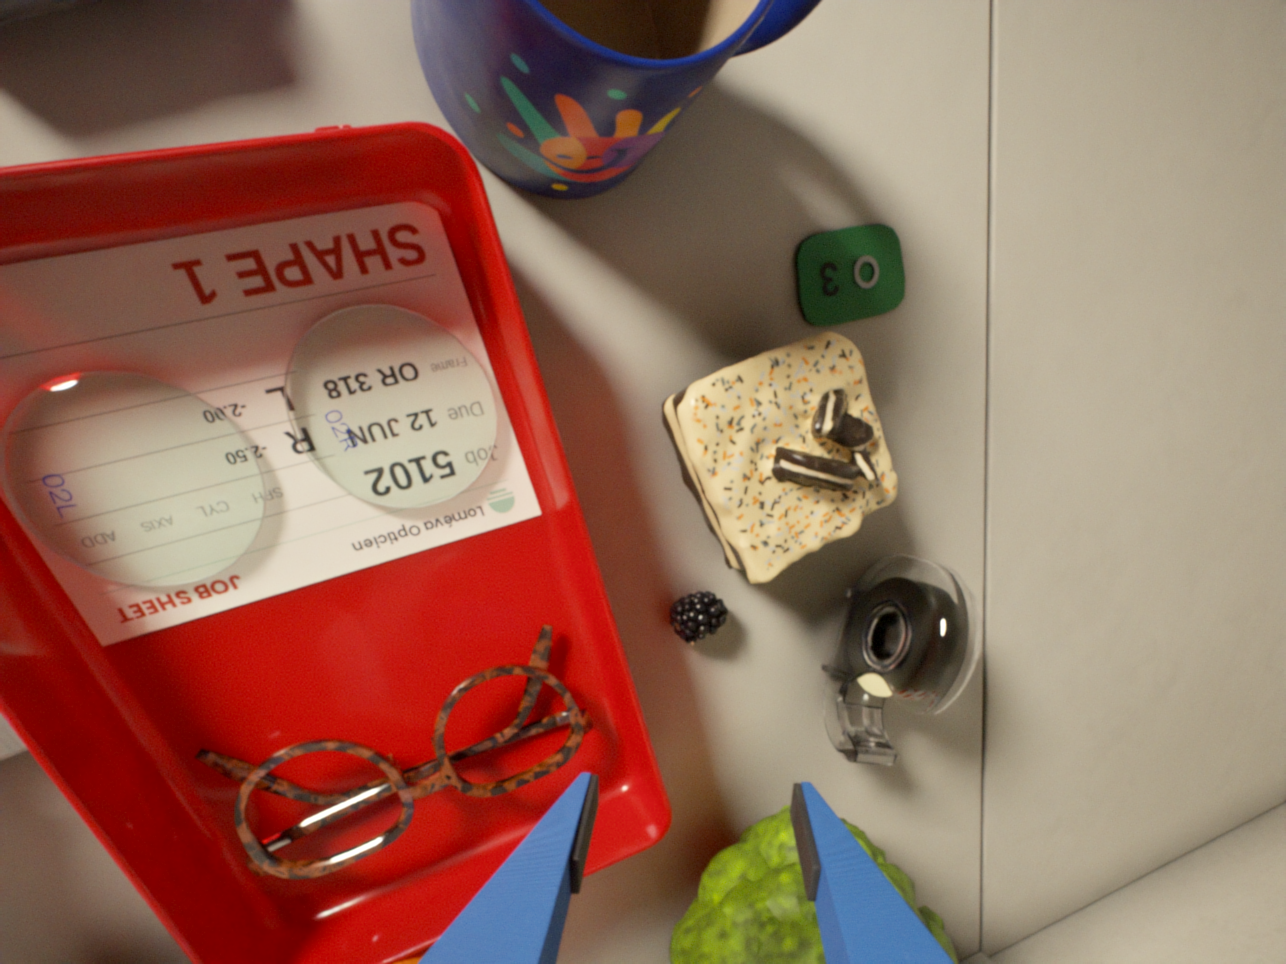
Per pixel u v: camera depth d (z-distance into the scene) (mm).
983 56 276
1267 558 461
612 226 244
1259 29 324
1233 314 376
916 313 301
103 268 190
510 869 134
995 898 463
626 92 158
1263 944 463
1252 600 469
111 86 186
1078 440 361
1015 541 367
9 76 178
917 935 125
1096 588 404
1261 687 509
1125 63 302
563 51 146
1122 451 376
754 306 272
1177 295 356
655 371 265
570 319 248
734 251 263
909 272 293
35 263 185
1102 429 365
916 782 396
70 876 242
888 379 306
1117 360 354
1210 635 463
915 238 290
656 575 292
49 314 189
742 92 246
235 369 209
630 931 349
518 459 249
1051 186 307
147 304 196
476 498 247
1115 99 306
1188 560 429
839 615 337
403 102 210
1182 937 478
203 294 200
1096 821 481
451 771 255
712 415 237
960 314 310
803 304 278
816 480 251
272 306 207
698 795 338
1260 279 376
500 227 231
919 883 426
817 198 268
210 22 189
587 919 336
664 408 258
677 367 268
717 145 248
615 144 189
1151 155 323
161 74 189
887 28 259
